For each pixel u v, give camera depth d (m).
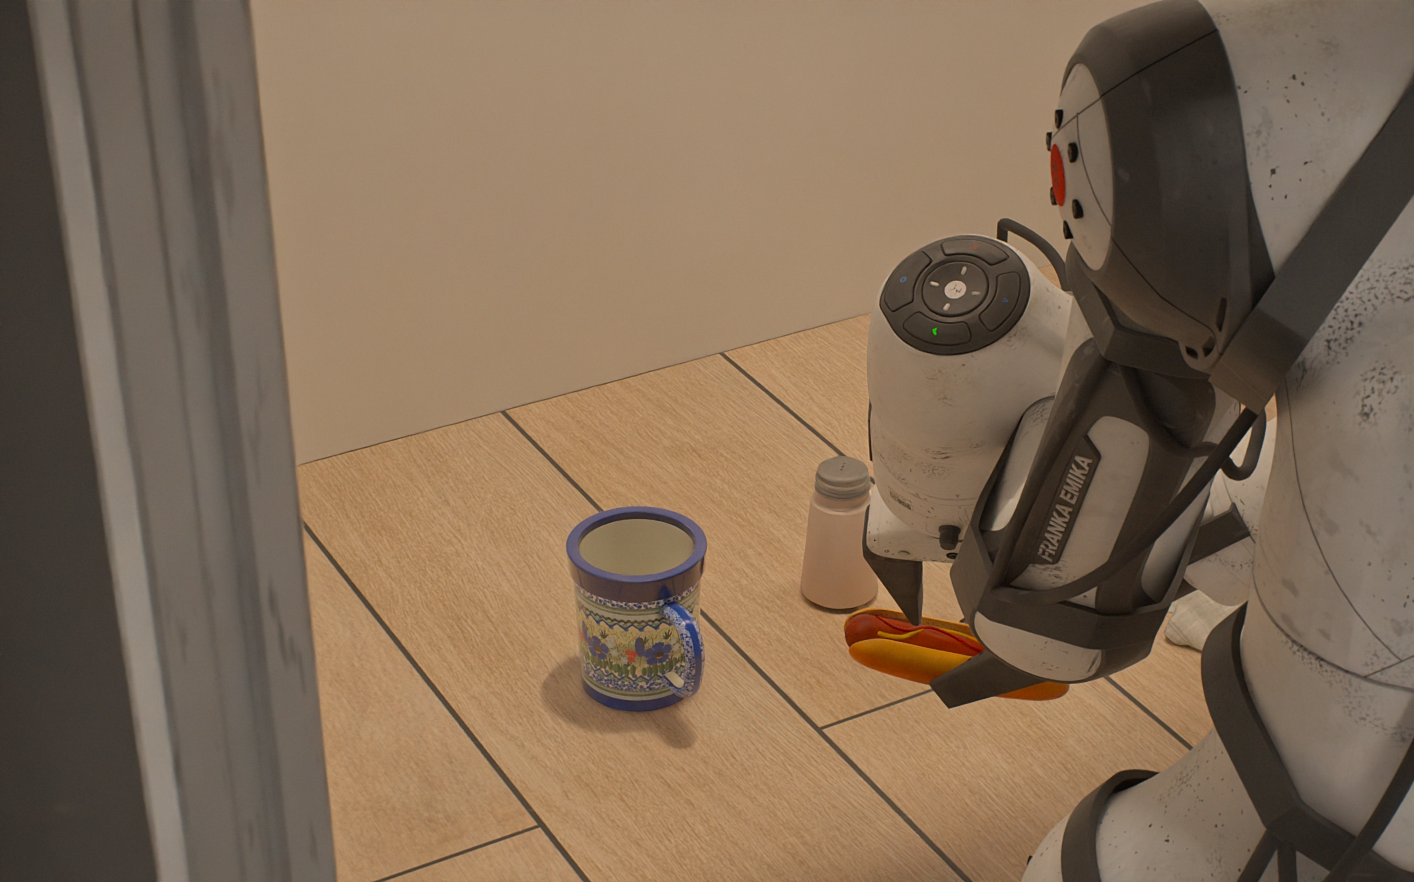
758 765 1.685
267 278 0.434
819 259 2.194
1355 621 0.796
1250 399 0.810
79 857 0.556
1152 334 0.985
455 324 2.035
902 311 1.173
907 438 1.224
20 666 0.561
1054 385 1.179
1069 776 1.676
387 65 1.898
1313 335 0.776
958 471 1.245
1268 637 0.836
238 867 0.490
